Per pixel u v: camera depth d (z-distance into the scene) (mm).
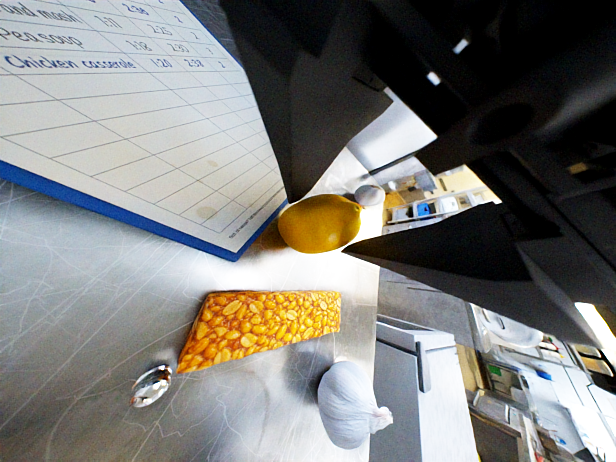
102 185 71
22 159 59
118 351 66
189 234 89
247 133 135
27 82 65
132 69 91
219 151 114
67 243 64
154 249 81
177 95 104
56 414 54
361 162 336
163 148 91
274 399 100
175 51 111
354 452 130
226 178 112
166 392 71
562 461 2777
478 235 50
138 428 64
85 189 68
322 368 130
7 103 60
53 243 62
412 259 54
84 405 58
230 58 144
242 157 126
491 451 1466
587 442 3685
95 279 66
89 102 75
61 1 78
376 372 355
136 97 89
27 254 58
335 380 112
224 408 83
